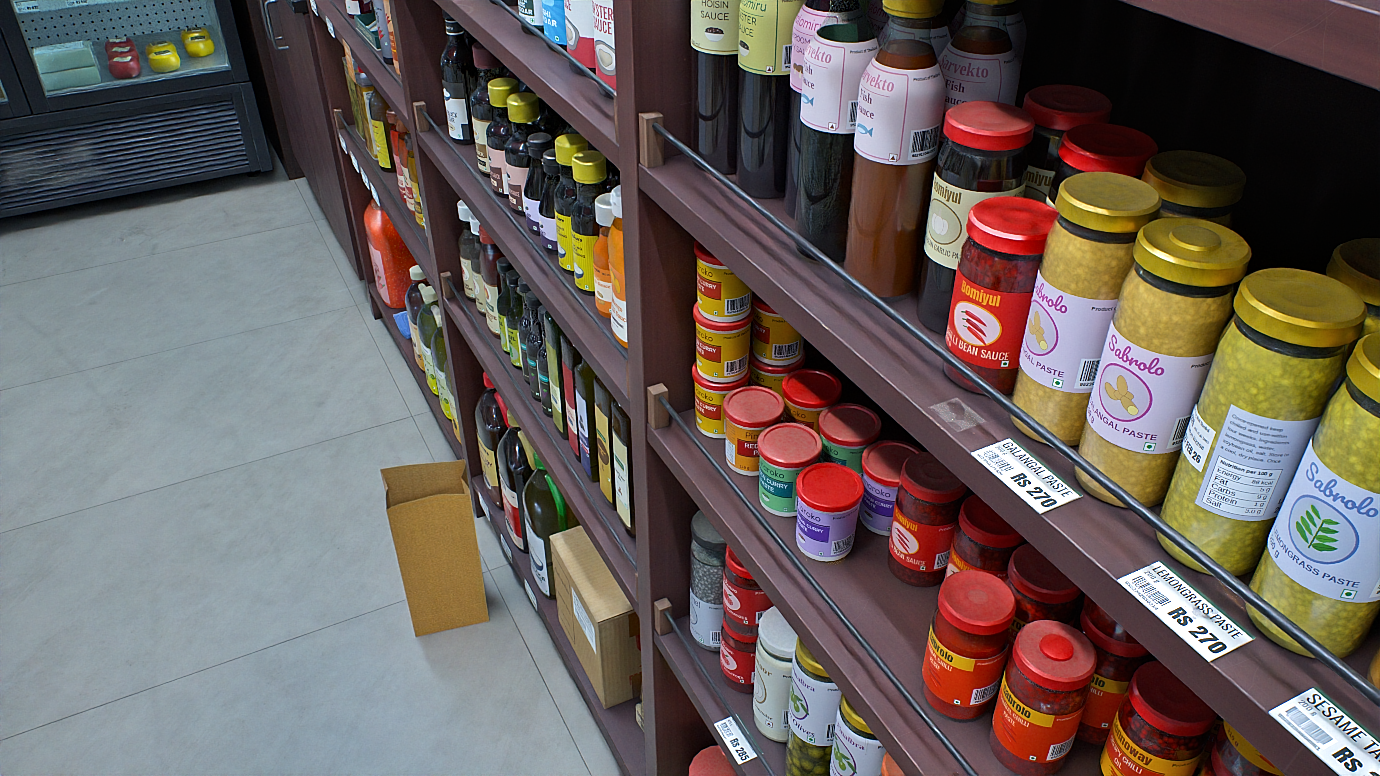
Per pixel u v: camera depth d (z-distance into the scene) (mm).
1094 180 592
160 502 2415
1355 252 524
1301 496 489
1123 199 572
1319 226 835
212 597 2181
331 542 2309
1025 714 773
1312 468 481
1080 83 1011
